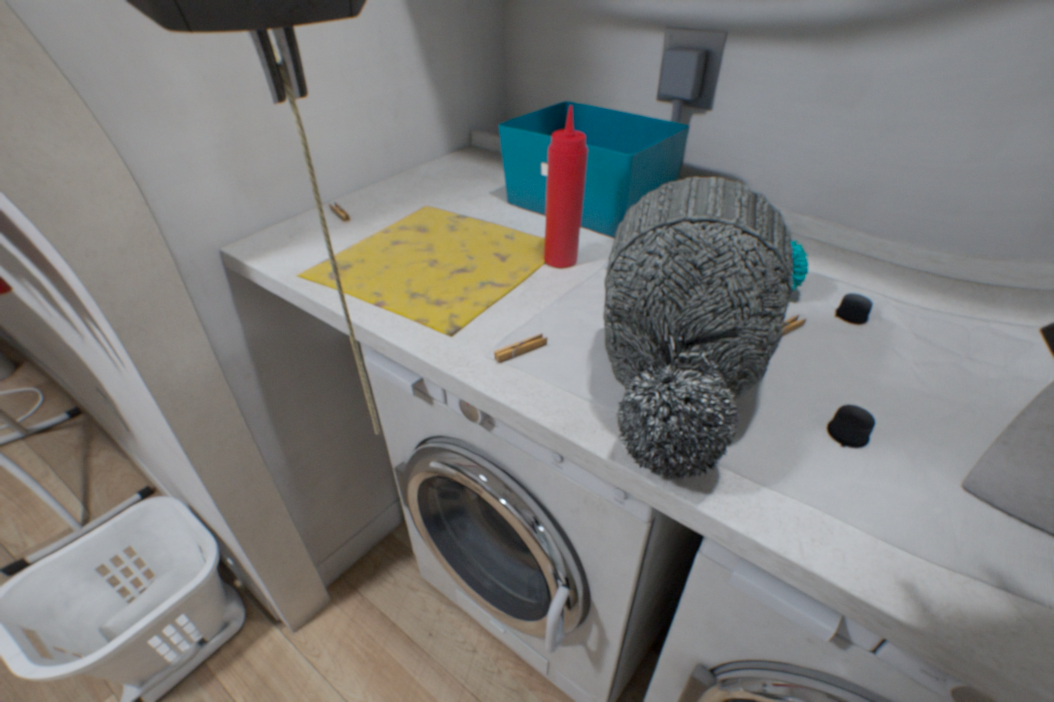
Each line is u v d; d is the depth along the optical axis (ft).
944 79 2.628
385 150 3.506
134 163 2.486
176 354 2.851
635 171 2.675
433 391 2.942
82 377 4.897
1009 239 2.761
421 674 4.368
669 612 4.427
